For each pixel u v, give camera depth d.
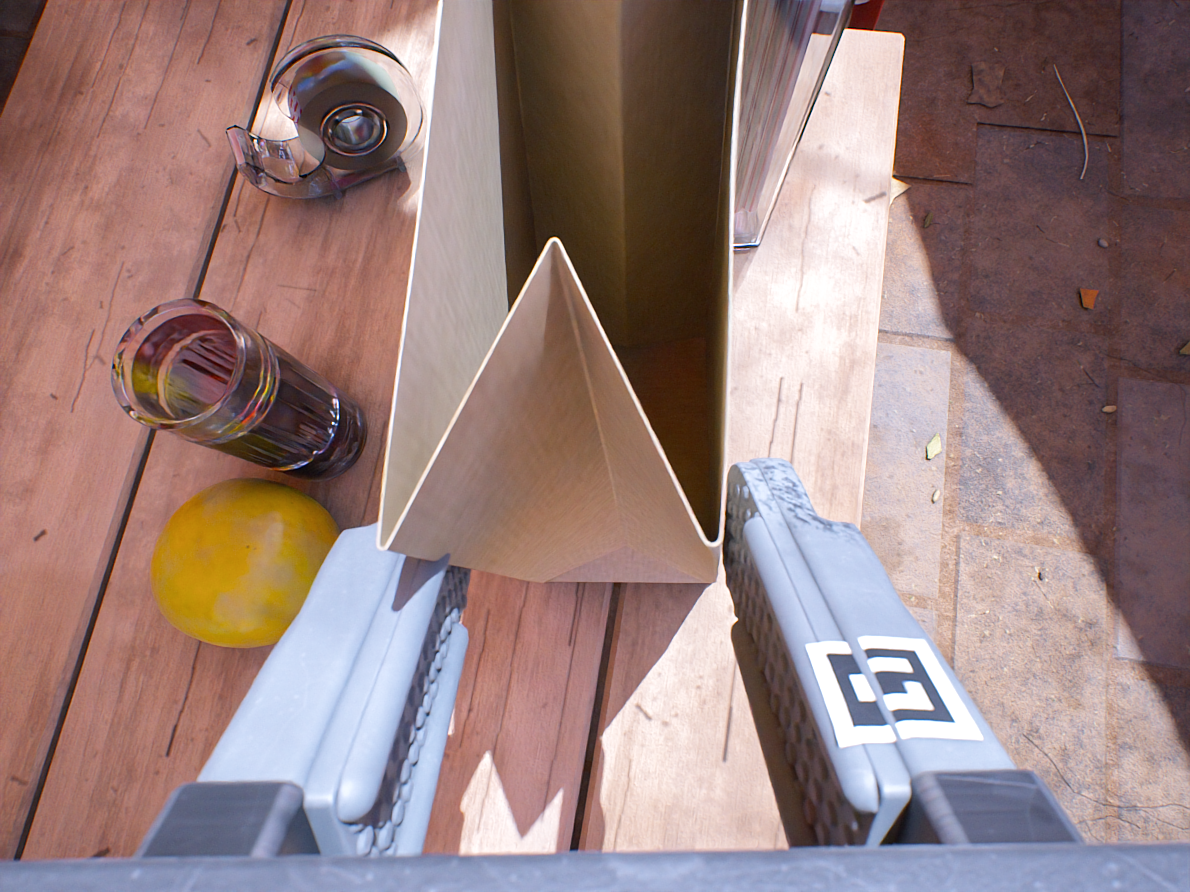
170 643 0.316
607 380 0.098
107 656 0.317
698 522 0.310
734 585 0.121
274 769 0.062
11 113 0.390
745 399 0.322
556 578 0.306
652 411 0.323
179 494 0.332
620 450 0.142
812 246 0.337
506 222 0.157
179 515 0.271
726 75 0.164
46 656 0.319
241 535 0.261
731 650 0.298
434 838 0.289
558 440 0.126
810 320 0.329
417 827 0.082
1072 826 0.056
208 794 0.059
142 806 0.301
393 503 0.075
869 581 0.087
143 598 0.321
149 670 0.314
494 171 0.135
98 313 0.358
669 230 0.208
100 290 0.361
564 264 0.081
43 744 0.311
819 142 0.350
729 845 0.281
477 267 0.121
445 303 0.095
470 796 0.292
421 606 0.086
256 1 0.396
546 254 0.078
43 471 0.340
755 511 0.107
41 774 0.311
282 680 0.073
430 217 0.084
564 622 0.305
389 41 0.382
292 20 0.390
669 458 0.317
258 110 0.378
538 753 0.294
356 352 0.342
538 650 0.303
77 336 0.355
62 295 0.362
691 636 0.300
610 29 0.113
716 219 0.227
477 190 0.117
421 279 0.081
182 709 0.309
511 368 0.083
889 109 0.351
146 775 0.303
